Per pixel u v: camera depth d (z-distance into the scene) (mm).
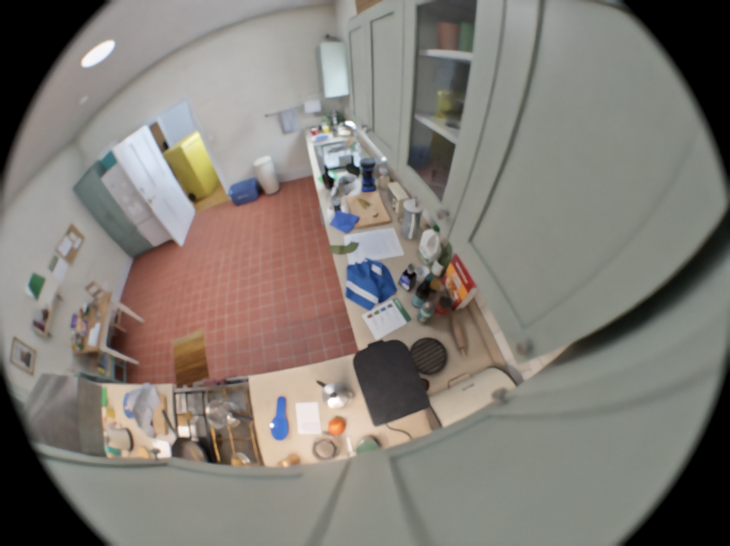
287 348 1847
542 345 303
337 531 77
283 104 2323
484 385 712
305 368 912
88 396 111
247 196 3042
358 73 814
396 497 120
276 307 2087
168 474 148
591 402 98
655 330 76
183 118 3030
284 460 578
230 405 756
